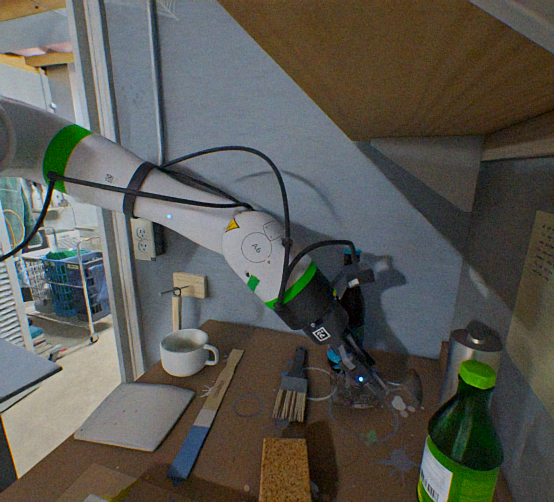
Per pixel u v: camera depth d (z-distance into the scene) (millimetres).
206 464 425
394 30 136
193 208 536
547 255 315
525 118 347
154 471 415
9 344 802
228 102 698
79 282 2292
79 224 3972
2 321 1636
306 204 698
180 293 790
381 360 665
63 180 468
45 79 3421
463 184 518
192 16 677
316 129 651
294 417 498
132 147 813
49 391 1830
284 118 667
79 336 2439
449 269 634
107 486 394
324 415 513
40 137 476
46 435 1526
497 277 441
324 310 447
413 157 532
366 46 153
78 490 389
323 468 421
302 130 661
